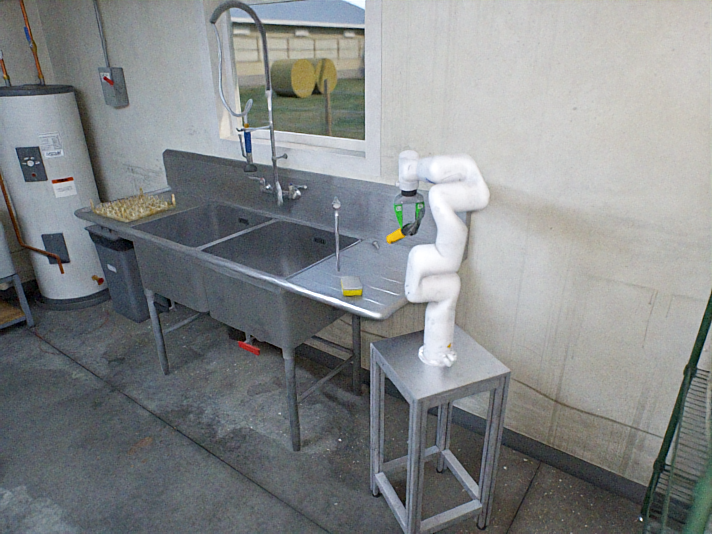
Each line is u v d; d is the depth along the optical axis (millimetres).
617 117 1549
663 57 1428
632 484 1945
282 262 2588
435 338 1569
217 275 2092
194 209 2722
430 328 1566
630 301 1716
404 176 1671
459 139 1886
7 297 3646
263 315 1996
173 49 2688
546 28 1581
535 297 1923
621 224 1649
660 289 1646
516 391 2126
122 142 3319
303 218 2468
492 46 1698
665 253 1600
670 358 1702
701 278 1564
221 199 2810
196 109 2746
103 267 3311
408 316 2344
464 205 1362
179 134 2916
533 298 1930
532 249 1863
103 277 3609
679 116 1454
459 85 1814
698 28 1360
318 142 2425
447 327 1551
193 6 2478
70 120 3193
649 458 1872
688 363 1603
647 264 1643
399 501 1823
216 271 2018
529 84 1669
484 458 1735
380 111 2044
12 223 3259
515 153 1777
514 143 1767
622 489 1978
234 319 2135
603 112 1567
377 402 1799
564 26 1549
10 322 3177
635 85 1492
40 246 3328
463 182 1374
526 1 1589
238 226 2736
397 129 2031
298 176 2399
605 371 1857
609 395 1881
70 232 3343
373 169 2166
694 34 1370
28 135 3036
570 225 1749
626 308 1733
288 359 2021
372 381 1782
